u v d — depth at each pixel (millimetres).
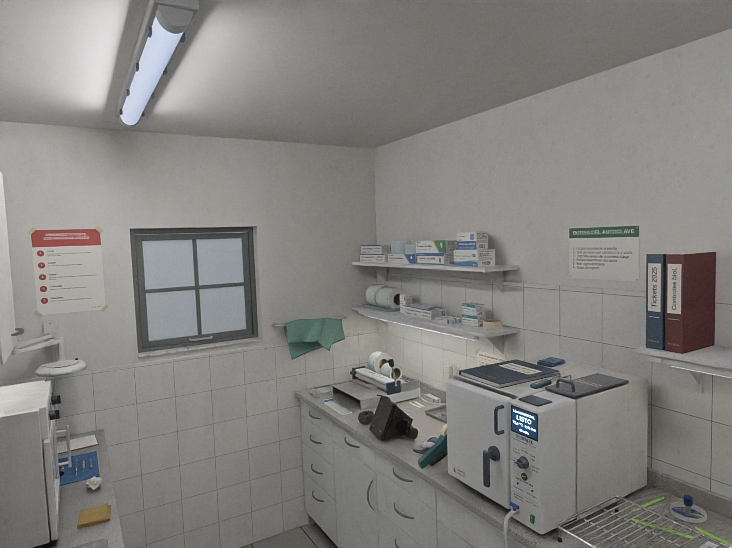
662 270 1574
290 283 3126
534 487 1539
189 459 2853
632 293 1872
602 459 1666
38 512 1565
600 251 1980
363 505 2533
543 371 1854
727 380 1616
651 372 1830
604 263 1969
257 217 2998
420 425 2511
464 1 1310
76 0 1234
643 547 1485
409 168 3048
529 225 2281
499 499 1672
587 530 1579
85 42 1486
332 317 3287
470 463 1787
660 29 1537
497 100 2284
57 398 1819
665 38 1611
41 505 1569
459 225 2691
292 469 3182
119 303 2639
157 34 1315
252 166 2969
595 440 1642
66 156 2488
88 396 2579
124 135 2615
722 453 1643
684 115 1682
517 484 1597
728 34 1557
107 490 1949
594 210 1994
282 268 3094
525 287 2315
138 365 2693
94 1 1242
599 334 2002
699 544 1407
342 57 1680
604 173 1946
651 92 1771
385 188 3293
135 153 2645
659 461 1826
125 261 2645
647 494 1782
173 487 2815
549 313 2207
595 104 1960
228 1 1266
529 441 1544
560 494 1563
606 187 1943
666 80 1725
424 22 1429
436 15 1387
